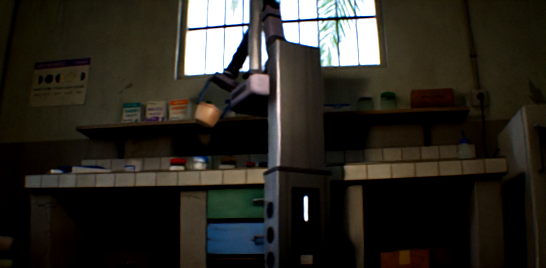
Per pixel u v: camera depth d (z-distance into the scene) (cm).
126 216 300.8
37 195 251.3
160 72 319.6
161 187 241.8
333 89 301.7
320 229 191.5
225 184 235.0
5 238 258.0
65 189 250.5
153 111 300.1
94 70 327.1
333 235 227.3
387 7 309.3
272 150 197.5
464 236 246.8
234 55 252.5
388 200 282.5
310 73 206.6
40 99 328.2
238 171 235.6
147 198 272.8
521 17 296.1
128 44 327.9
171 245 293.1
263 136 300.8
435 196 275.4
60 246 254.8
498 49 293.5
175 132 304.2
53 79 330.2
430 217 277.0
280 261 182.1
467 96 289.7
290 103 199.7
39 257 243.4
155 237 295.5
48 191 250.9
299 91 202.5
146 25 329.3
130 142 311.5
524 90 285.5
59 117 322.9
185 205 239.4
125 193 258.7
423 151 285.0
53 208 251.2
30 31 343.3
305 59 207.1
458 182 237.9
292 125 197.9
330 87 302.2
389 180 229.4
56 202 254.6
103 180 243.7
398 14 307.2
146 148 309.1
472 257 228.0
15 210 312.3
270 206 190.9
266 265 188.9
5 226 310.7
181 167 267.8
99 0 339.9
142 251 294.6
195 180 237.4
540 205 215.5
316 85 206.5
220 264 256.1
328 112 277.8
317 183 195.2
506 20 297.0
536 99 283.2
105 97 321.2
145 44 326.0
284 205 187.6
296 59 205.3
